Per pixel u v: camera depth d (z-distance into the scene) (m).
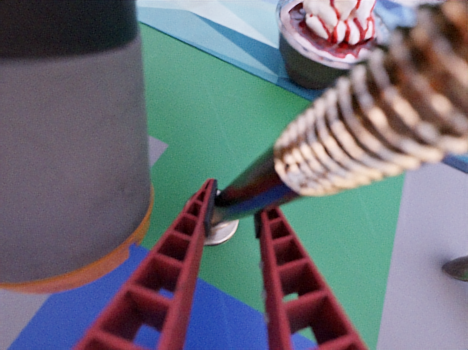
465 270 0.146
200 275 0.146
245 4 0.274
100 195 0.051
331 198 0.181
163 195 0.164
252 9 0.271
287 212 0.171
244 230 0.161
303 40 0.178
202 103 0.204
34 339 0.122
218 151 0.186
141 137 0.058
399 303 0.154
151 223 0.155
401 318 0.150
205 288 0.143
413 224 0.181
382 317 0.149
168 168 0.174
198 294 0.141
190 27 0.243
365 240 0.170
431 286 0.162
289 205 0.174
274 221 0.073
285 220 0.074
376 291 0.156
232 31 0.249
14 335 0.122
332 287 0.153
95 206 0.052
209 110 0.202
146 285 0.054
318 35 0.180
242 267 0.151
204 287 0.143
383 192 0.190
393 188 0.193
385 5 0.316
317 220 0.172
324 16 0.170
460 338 0.150
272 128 0.203
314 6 0.171
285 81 0.227
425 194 0.194
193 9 0.257
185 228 0.076
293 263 0.056
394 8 0.315
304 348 0.136
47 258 0.053
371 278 0.159
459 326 0.153
